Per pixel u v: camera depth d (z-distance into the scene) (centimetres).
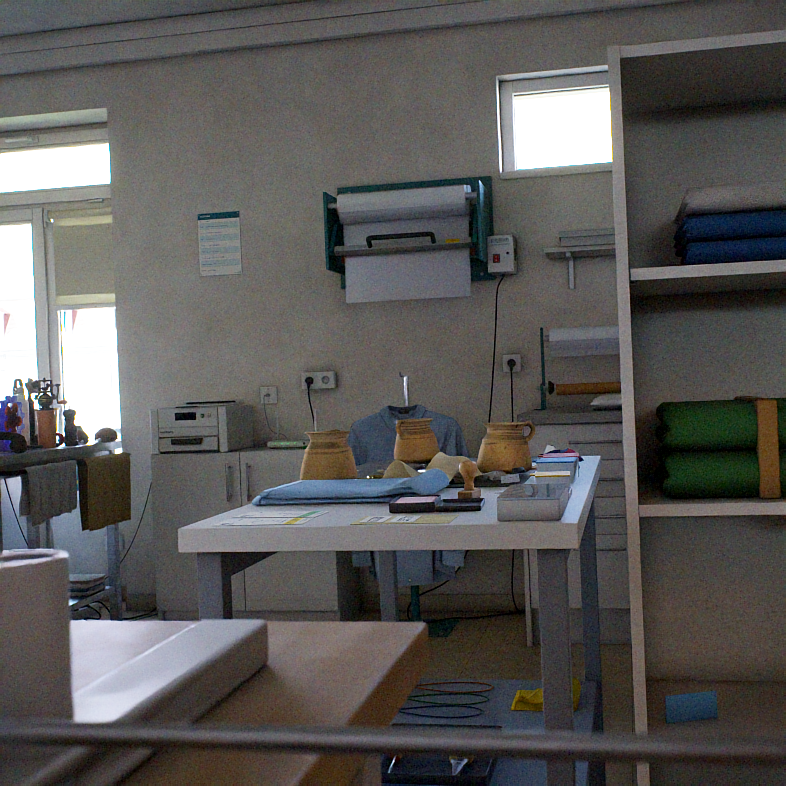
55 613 40.5
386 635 68.1
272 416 527.8
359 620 498.5
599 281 495.9
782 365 199.8
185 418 493.1
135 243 541.3
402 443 268.6
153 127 538.8
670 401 203.9
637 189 204.8
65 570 41.2
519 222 503.0
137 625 74.0
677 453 174.6
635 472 168.7
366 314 517.9
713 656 202.7
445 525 158.1
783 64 176.1
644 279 168.8
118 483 470.0
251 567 488.3
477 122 506.5
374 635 68.2
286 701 54.7
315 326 523.0
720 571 202.3
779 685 197.8
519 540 155.9
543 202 500.7
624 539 428.8
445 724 233.7
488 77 505.2
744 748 29.9
